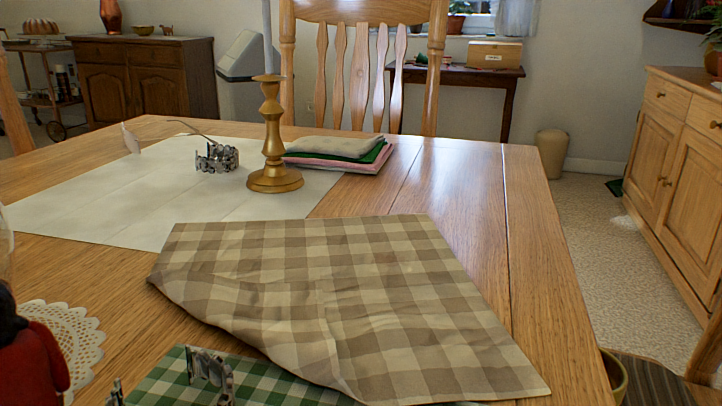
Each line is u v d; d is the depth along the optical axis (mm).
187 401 335
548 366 378
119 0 3540
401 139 989
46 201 661
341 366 368
